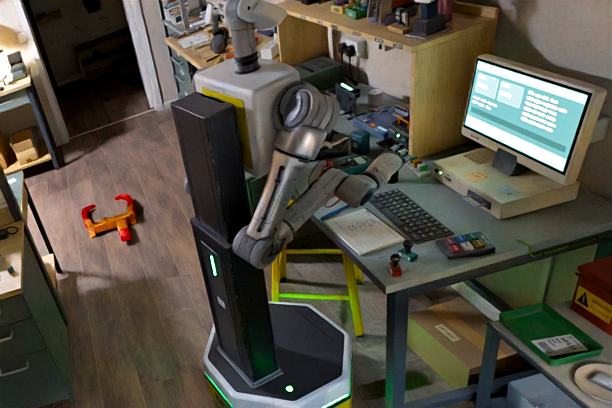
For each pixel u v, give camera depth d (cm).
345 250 158.3
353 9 200.6
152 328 266.5
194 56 326.4
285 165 129.9
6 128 515.2
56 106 505.5
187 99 150.4
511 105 145.7
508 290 194.3
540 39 149.0
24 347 220.0
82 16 671.4
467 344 183.9
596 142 142.0
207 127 137.1
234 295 166.7
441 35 161.2
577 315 139.6
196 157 151.4
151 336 262.0
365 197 143.1
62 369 240.1
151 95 519.8
